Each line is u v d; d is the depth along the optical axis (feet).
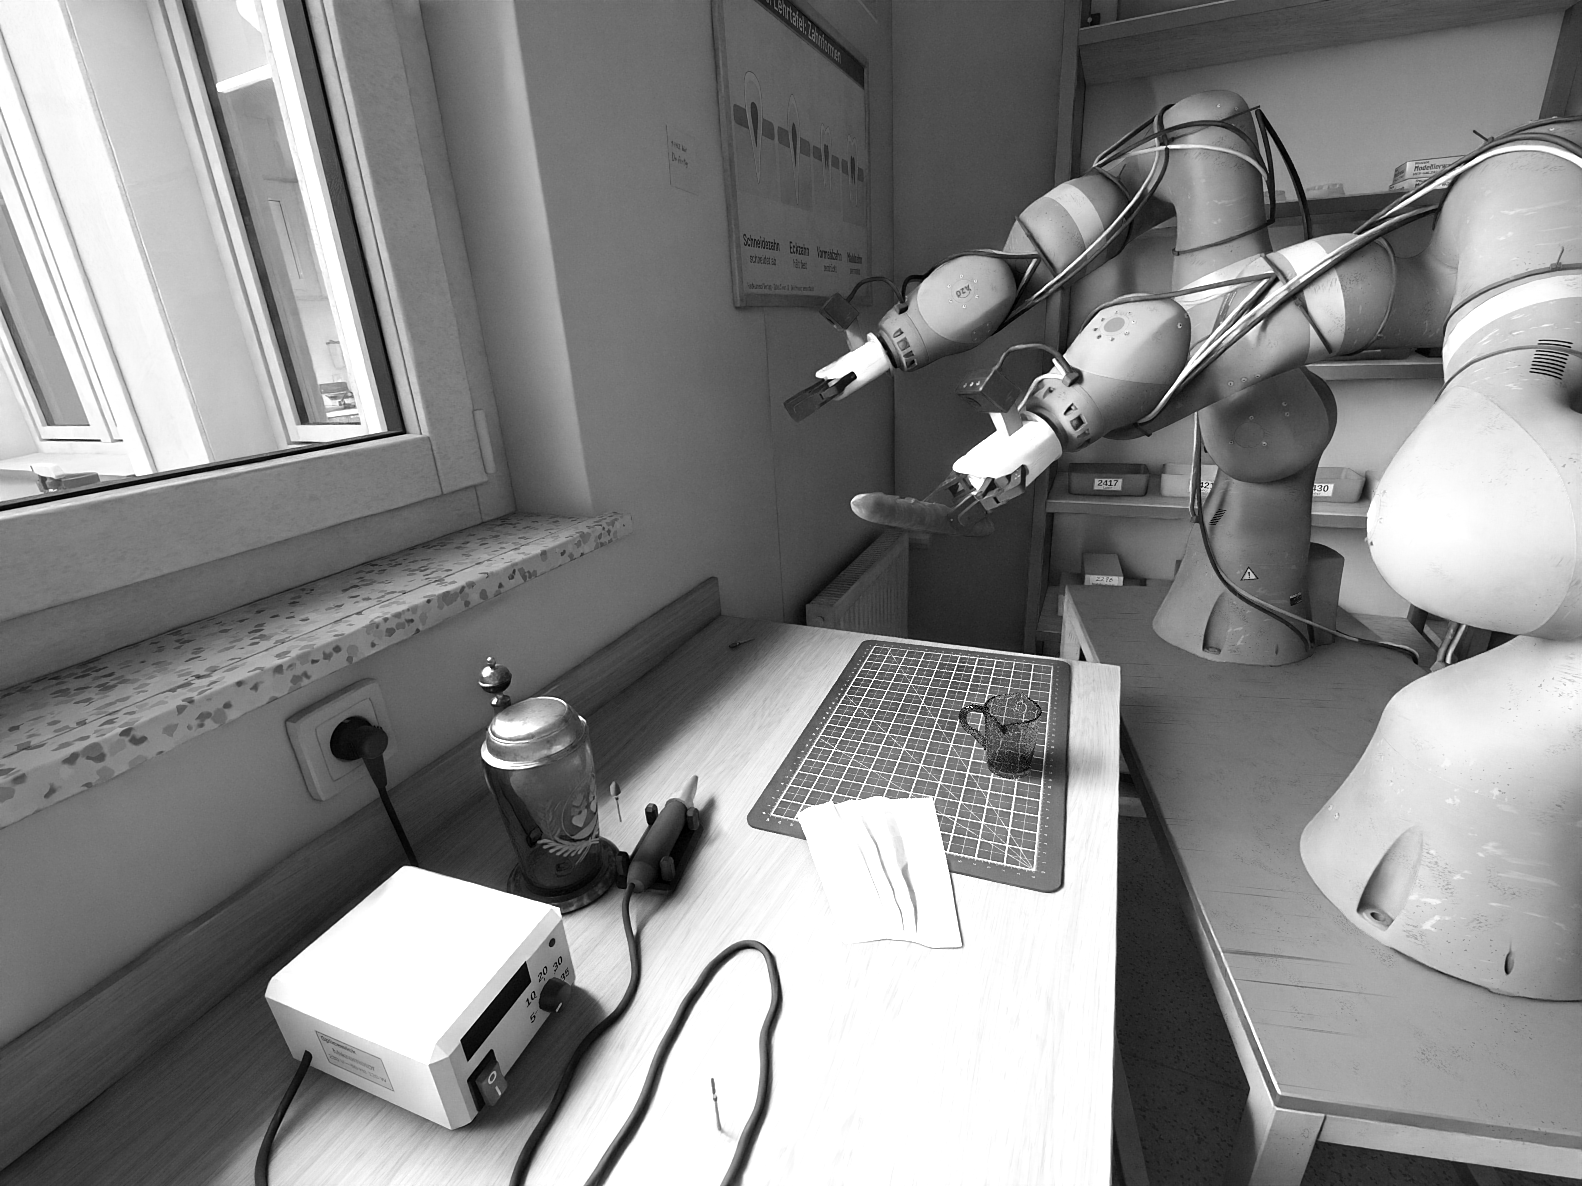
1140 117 5.327
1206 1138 3.649
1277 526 3.488
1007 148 5.756
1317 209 4.209
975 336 3.466
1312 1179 3.437
